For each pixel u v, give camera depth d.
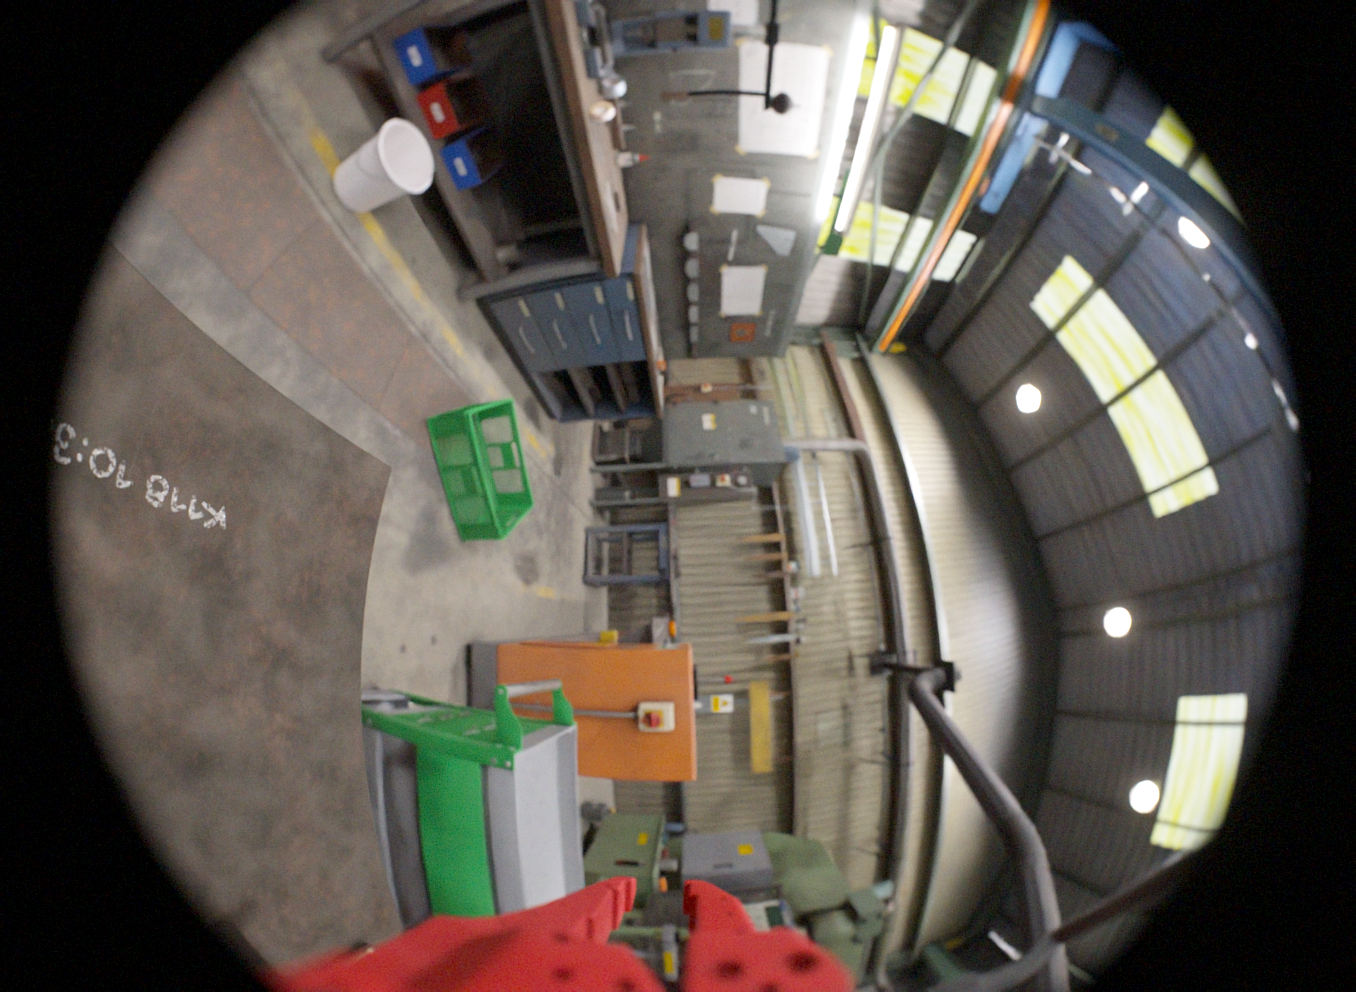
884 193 2.986
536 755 0.612
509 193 1.190
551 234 1.551
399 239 0.792
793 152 1.104
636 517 4.482
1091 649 2.555
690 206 1.460
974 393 4.729
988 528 4.124
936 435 4.742
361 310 0.717
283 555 0.120
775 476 3.987
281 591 0.115
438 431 1.169
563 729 0.692
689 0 0.393
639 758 1.115
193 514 0.059
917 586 3.931
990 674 3.365
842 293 4.880
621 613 4.048
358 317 0.711
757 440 3.697
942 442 4.698
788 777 3.212
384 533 0.915
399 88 0.323
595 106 0.635
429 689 1.015
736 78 0.757
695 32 0.437
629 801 3.191
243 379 0.085
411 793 0.524
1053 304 2.504
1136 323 1.327
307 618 0.132
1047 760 2.490
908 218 3.227
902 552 4.113
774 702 3.577
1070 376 2.643
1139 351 1.422
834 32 0.451
